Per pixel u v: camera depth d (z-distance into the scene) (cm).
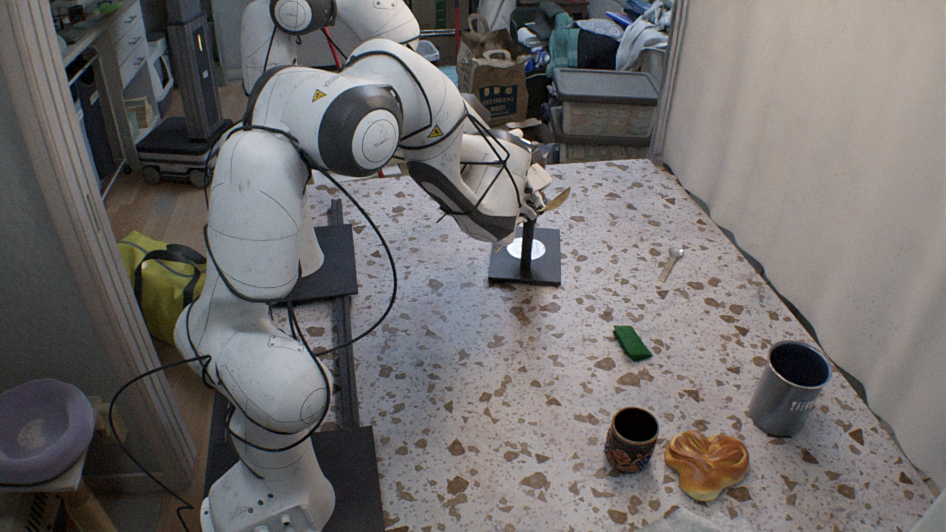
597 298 151.9
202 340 77.3
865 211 122.0
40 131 116.4
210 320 75.7
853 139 124.4
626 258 165.4
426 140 85.6
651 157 209.1
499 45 323.3
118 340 150.2
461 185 94.0
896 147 110.6
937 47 97.0
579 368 133.1
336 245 160.7
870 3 112.1
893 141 111.4
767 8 144.9
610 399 126.2
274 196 68.7
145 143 329.0
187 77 308.3
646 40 298.5
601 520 103.8
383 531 97.5
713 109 177.3
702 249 169.6
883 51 111.6
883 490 106.3
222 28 451.8
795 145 144.2
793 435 118.1
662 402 125.6
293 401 72.9
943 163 101.5
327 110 67.6
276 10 107.3
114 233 302.0
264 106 73.2
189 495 186.2
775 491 107.7
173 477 183.5
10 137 116.3
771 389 114.1
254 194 67.6
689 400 126.0
